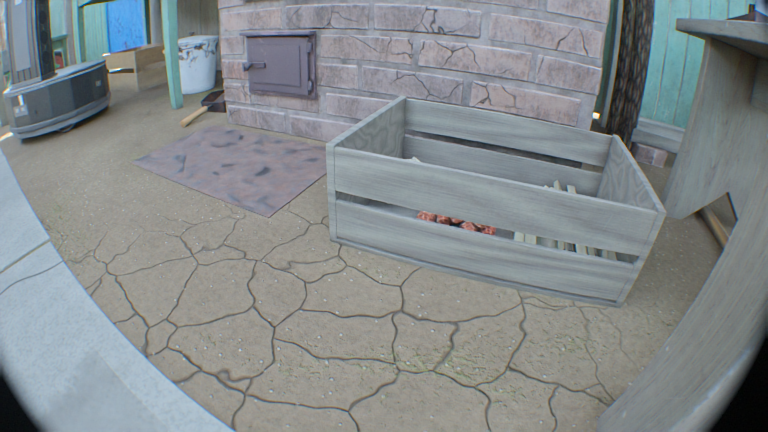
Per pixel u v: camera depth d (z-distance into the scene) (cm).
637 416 18.5
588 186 66.1
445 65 74.9
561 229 40.8
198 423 26.3
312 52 86.6
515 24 64.8
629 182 46.9
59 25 350.7
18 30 80.1
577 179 66.7
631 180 46.1
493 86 72.0
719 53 44.3
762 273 10.2
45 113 95.7
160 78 181.7
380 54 80.6
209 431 25.8
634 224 36.1
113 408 24.6
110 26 267.2
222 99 131.5
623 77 100.0
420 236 50.0
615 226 37.4
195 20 196.1
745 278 11.9
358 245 55.6
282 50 88.7
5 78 316.9
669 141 85.3
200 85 155.2
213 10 186.6
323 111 94.0
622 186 50.1
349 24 80.6
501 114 68.7
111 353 31.4
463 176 43.8
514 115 72.6
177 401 28.1
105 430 21.7
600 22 56.3
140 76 167.5
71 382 25.3
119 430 22.4
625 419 20.2
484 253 46.9
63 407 21.7
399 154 79.4
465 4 67.8
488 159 73.6
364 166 49.2
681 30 54.7
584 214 38.8
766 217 11.0
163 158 85.4
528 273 45.2
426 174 45.8
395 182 48.2
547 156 72.5
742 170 48.6
